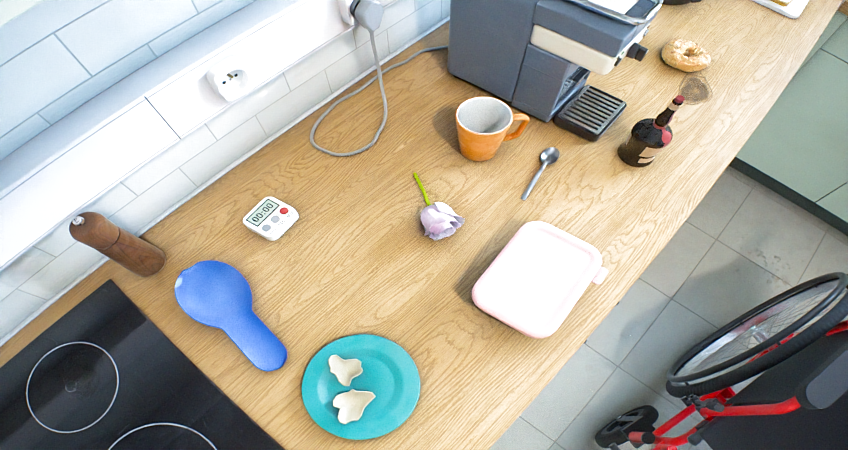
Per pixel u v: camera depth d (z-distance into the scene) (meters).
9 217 0.488
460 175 0.785
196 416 0.601
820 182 1.533
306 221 0.746
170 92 0.548
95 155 0.527
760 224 1.716
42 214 0.521
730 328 1.530
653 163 0.793
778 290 1.590
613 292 0.685
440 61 0.911
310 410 0.601
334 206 0.759
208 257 0.718
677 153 0.803
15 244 0.517
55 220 0.542
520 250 0.654
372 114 0.849
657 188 0.769
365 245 0.725
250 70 0.619
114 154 0.547
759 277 1.615
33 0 0.157
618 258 0.711
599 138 0.819
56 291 0.681
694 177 0.779
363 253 0.719
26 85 0.453
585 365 1.484
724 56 0.920
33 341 0.647
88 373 0.626
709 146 0.810
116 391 0.615
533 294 0.624
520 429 1.396
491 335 0.657
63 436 0.584
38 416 0.596
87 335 0.653
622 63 0.906
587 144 0.813
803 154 1.501
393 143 0.818
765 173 1.672
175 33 0.549
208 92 0.592
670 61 0.888
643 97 0.864
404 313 0.674
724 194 1.780
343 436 0.586
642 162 0.775
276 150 0.813
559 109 0.829
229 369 0.637
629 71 0.896
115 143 0.537
